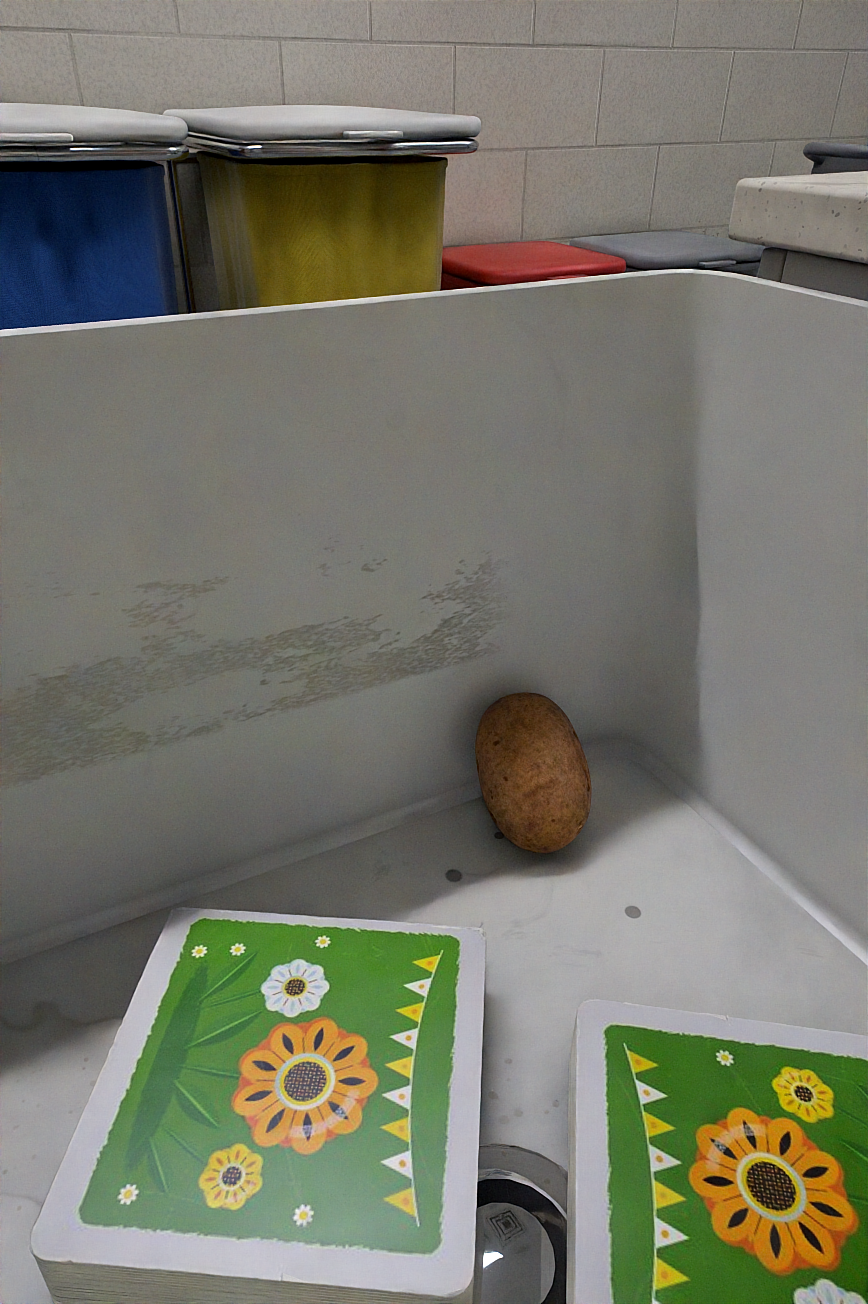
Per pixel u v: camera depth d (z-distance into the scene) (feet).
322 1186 1.121
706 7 7.327
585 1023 1.321
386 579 1.621
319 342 1.381
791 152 8.369
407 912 1.667
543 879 1.739
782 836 1.731
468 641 1.772
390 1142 1.167
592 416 1.678
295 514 1.484
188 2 5.734
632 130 7.532
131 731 1.516
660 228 8.105
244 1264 1.049
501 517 1.680
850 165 7.863
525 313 1.522
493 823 1.870
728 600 1.738
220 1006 1.336
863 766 1.534
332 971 1.389
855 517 1.456
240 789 1.671
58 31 5.508
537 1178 1.263
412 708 1.779
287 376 1.381
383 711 1.749
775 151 8.283
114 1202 1.106
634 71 7.299
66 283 4.679
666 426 1.748
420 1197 1.111
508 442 1.617
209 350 1.312
